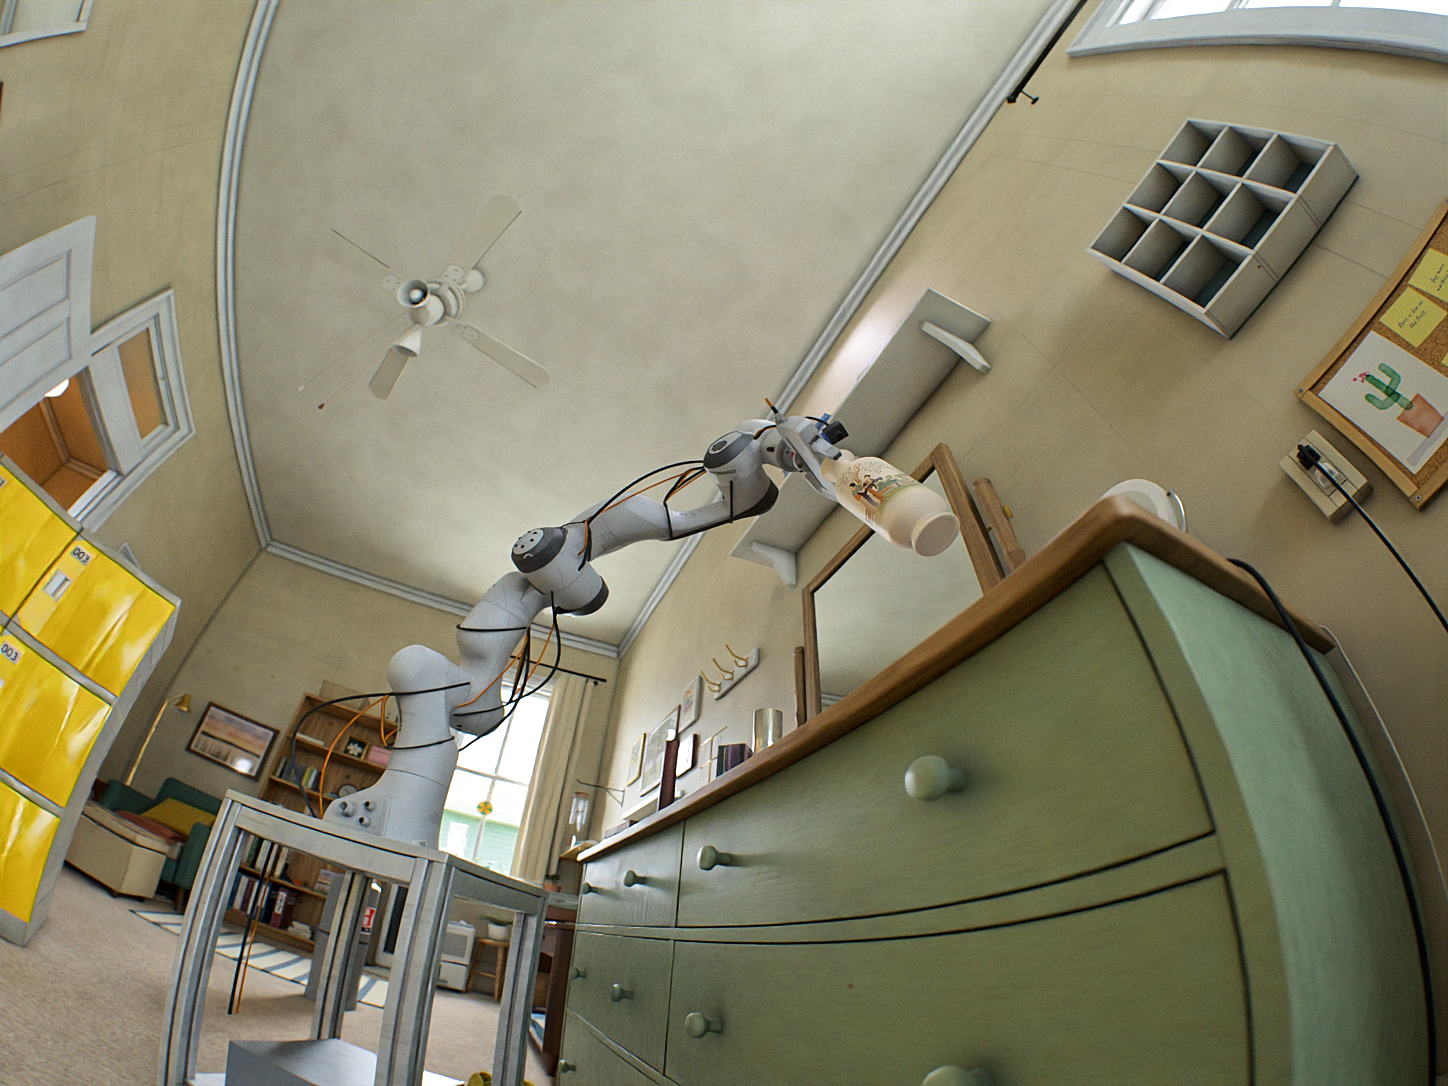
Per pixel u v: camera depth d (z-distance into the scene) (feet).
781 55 5.129
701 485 10.923
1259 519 1.772
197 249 5.868
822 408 7.608
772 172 6.484
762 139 6.110
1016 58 4.658
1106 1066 0.393
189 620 9.521
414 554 12.881
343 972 1.935
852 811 1.312
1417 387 1.060
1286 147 1.454
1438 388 0.966
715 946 1.576
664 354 8.802
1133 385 2.679
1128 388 2.712
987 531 3.238
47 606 2.352
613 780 11.041
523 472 10.792
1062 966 0.590
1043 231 3.854
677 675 9.415
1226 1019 0.309
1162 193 2.474
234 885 6.324
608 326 8.420
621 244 7.364
